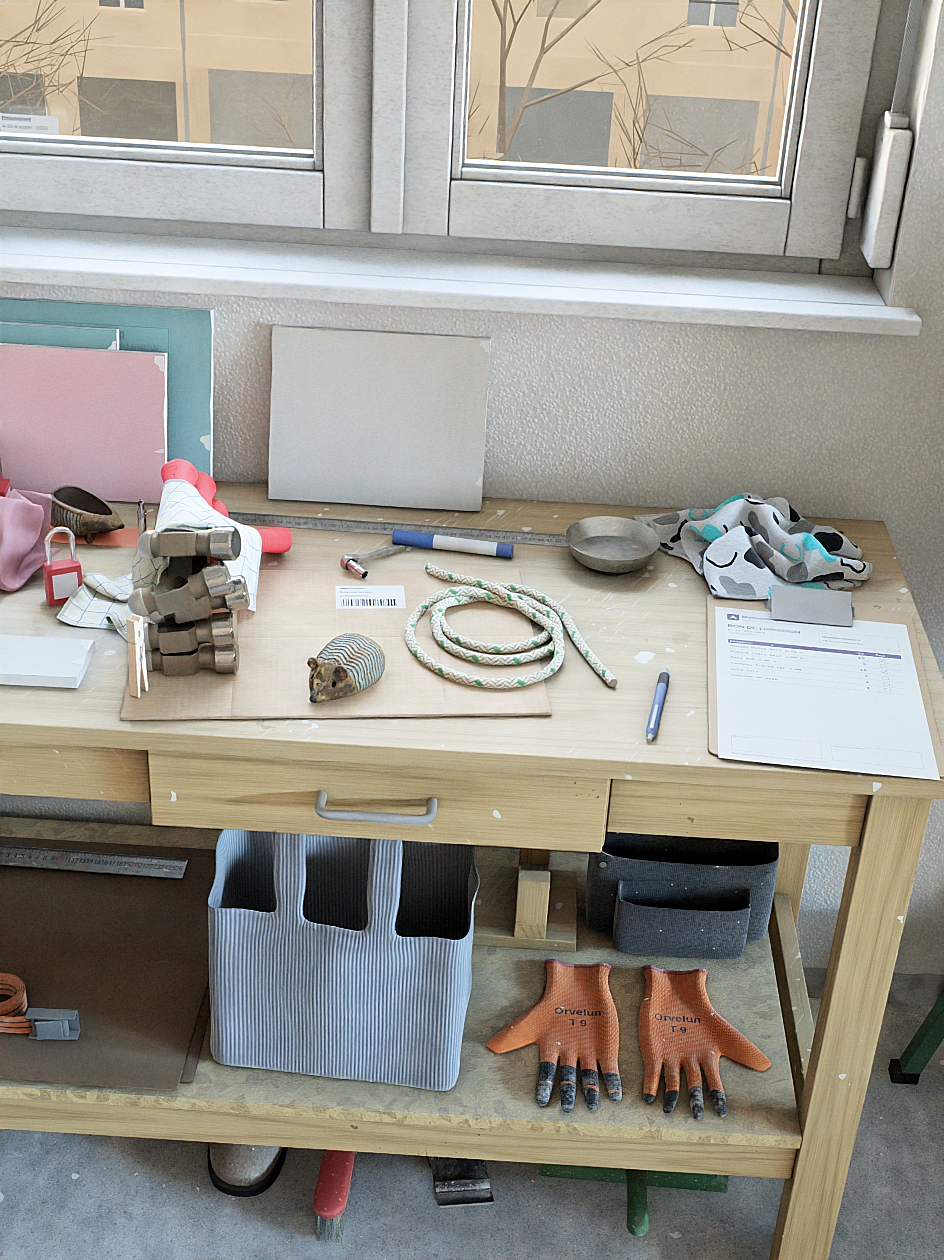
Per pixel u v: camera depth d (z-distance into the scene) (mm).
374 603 1825
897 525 2089
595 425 2037
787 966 2171
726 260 2031
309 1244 2063
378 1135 1932
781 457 2048
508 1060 1978
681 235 1997
